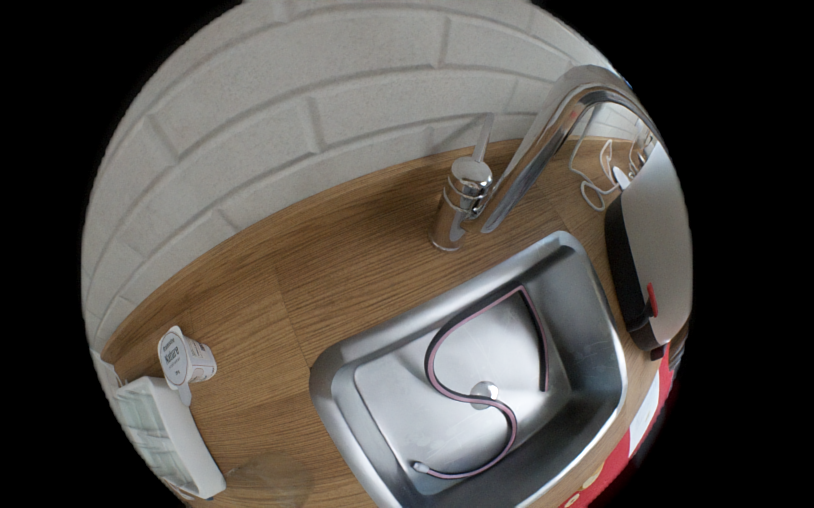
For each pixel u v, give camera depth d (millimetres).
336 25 83
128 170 72
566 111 69
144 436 121
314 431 219
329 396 233
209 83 77
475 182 180
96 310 103
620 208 255
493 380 398
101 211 61
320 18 72
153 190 111
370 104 165
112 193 67
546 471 202
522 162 119
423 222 304
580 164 374
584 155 392
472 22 94
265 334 255
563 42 87
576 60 115
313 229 268
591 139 322
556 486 162
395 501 184
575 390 357
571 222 314
